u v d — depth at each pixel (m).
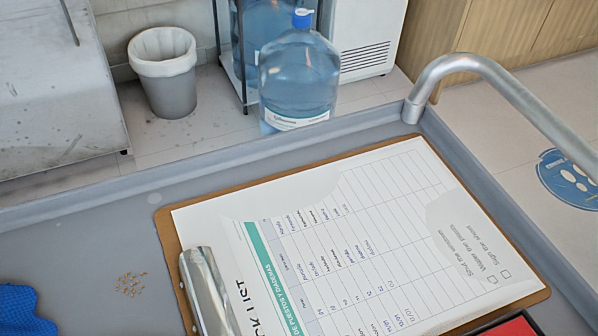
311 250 0.458
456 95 1.935
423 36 1.822
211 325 0.393
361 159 0.538
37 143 1.440
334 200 0.499
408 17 1.878
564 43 2.055
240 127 1.776
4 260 0.446
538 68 2.073
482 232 0.478
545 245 0.453
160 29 1.708
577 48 2.123
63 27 1.225
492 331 0.400
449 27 1.669
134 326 0.409
